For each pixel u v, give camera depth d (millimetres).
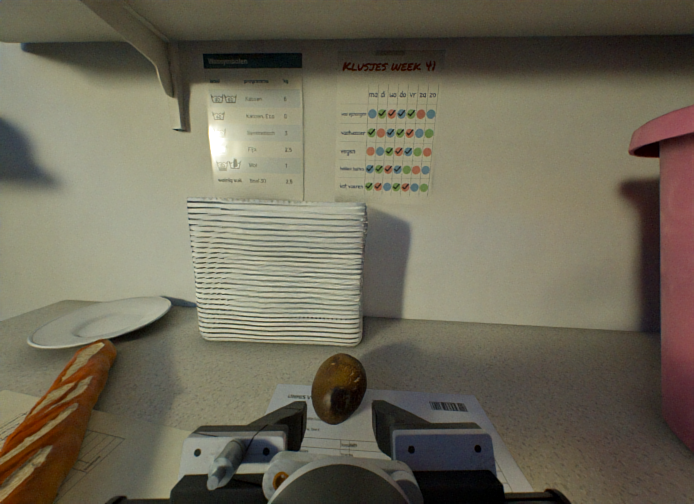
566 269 357
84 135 362
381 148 337
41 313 371
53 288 423
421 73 314
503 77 311
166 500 86
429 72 314
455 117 324
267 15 267
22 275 421
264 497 84
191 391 230
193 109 344
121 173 371
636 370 278
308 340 319
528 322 379
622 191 330
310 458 81
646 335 356
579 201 336
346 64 318
